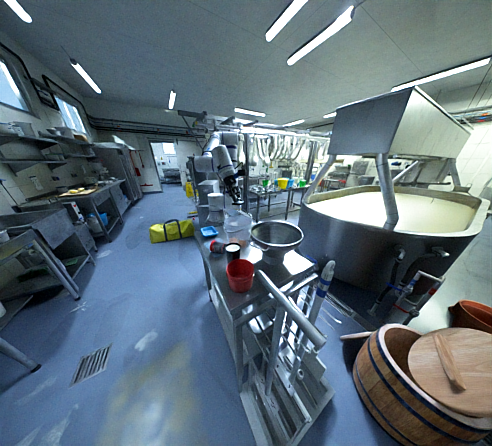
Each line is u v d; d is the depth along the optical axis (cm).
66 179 286.8
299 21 209.5
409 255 124.9
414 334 85.4
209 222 149.1
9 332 125.8
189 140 648.1
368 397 83.3
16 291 142.3
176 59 288.6
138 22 211.6
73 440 77.3
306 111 588.7
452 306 147.2
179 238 274.4
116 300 154.8
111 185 329.4
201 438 77.9
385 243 127.8
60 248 188.7
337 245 154.9
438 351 66.5
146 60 291.7
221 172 79.7
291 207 466.9
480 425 54.7
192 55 277.6
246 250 94.6
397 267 120.9
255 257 87.7
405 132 109.8
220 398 91.1
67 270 169.6
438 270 131.1
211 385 96.3
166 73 334.9
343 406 88.2
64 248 190.7
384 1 183.0
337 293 163.6
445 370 60.2
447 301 154.6
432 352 72.7
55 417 84.2
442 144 178.9
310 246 188.4
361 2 181.9
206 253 91.4
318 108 554.9
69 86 389.8
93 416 84.6
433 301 154.5
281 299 34.2
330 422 82.8
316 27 218.8
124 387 95.4
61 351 113.3
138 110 530.4
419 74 336.4
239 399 90.7
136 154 566.5
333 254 161.2
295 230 85.8
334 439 77.8
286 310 32.4
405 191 333.0
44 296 159.1
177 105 528.3
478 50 263.3
